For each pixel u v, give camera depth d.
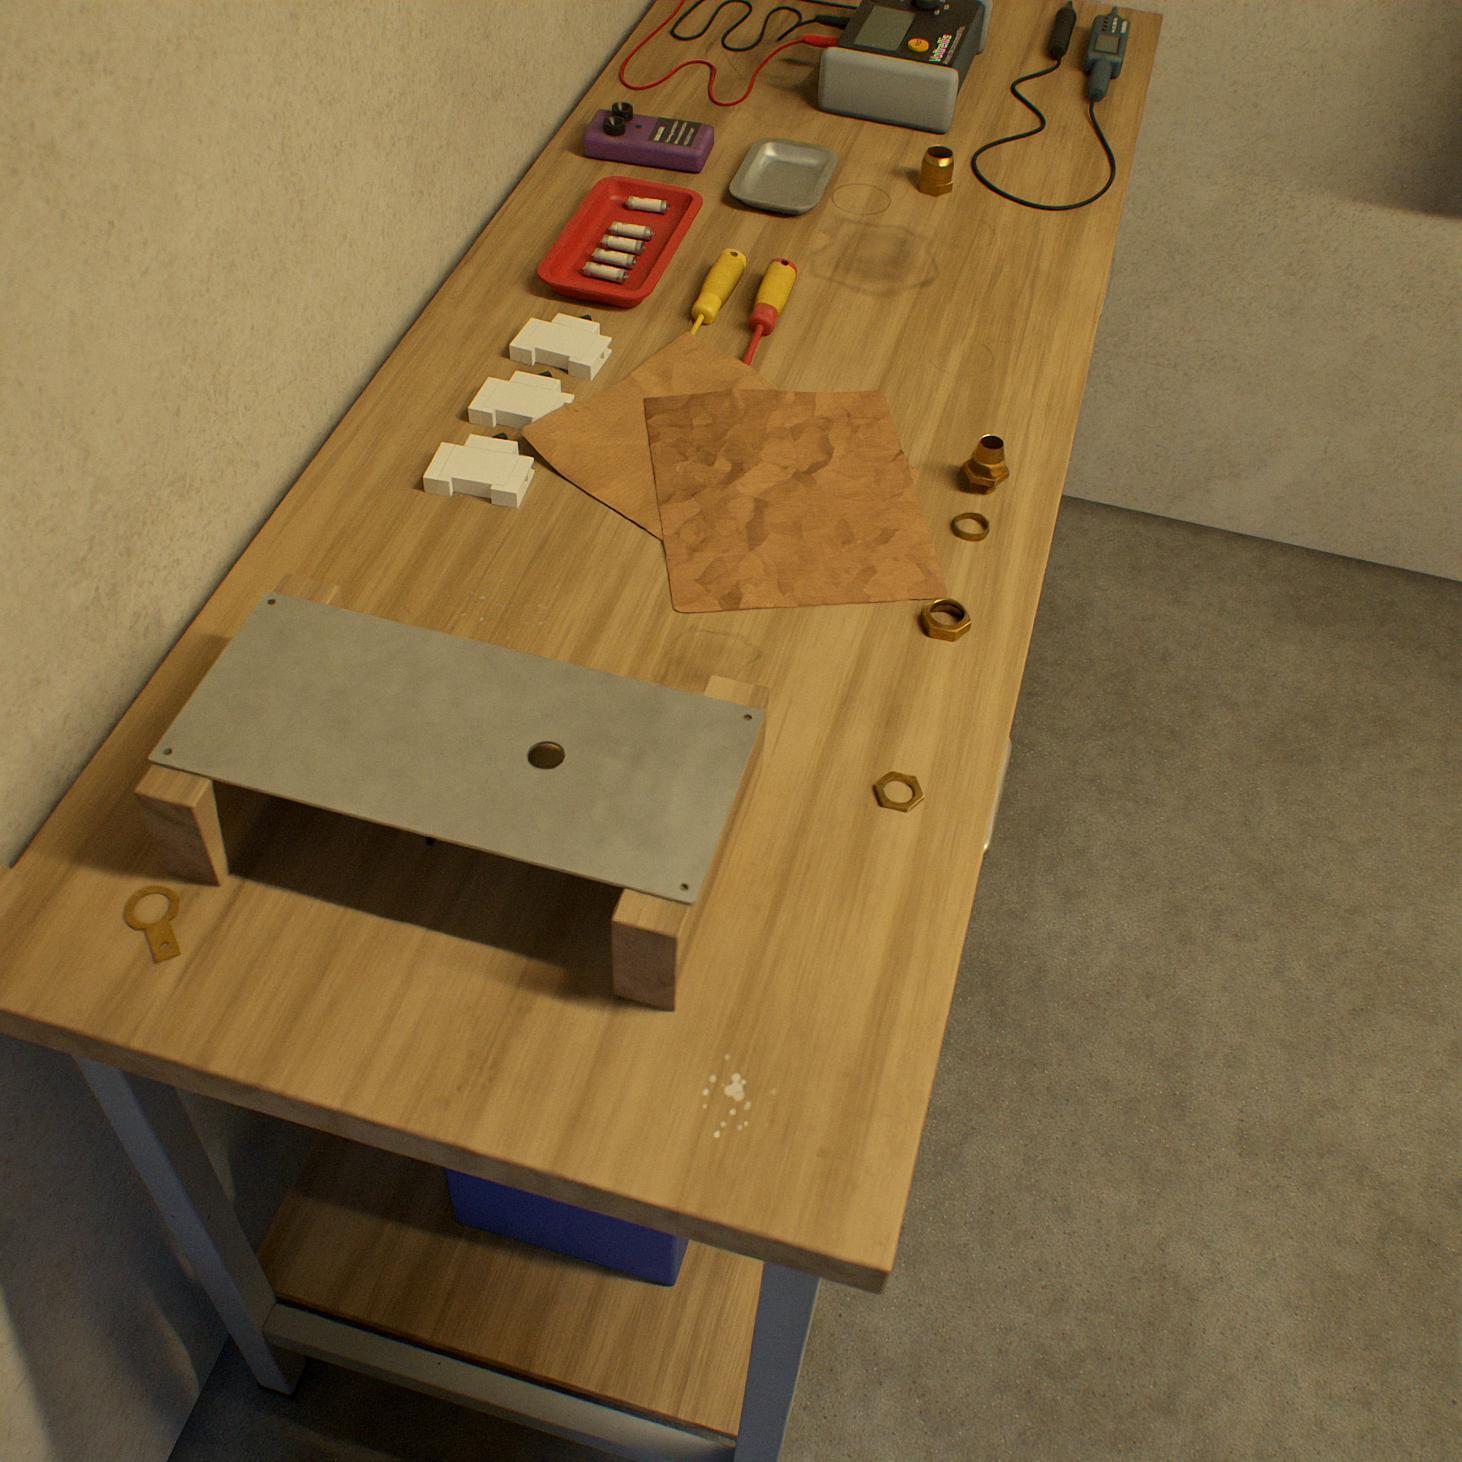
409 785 1.013
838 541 1.325
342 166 1.336
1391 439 2.491
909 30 1.826
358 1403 1.677
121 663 1.182
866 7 1.864
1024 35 1.999
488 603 1.260
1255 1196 1.885
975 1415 1.699
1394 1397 1.730
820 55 1.933
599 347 1.470
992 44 1.977
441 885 1.074
